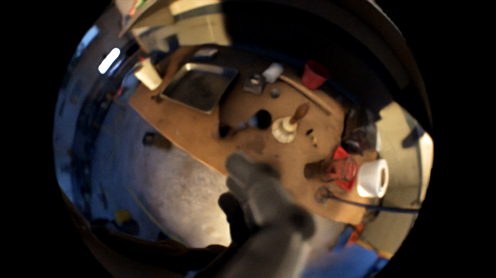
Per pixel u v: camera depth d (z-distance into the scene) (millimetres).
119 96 481
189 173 1156
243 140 328
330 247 711
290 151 313
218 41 470
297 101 361
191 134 341
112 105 1766
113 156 1256
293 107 354
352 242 564
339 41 185
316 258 683
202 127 346
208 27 378
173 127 352
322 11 115
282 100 363
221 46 493
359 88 285
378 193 142
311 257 710
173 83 395
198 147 328
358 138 208
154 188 1100
